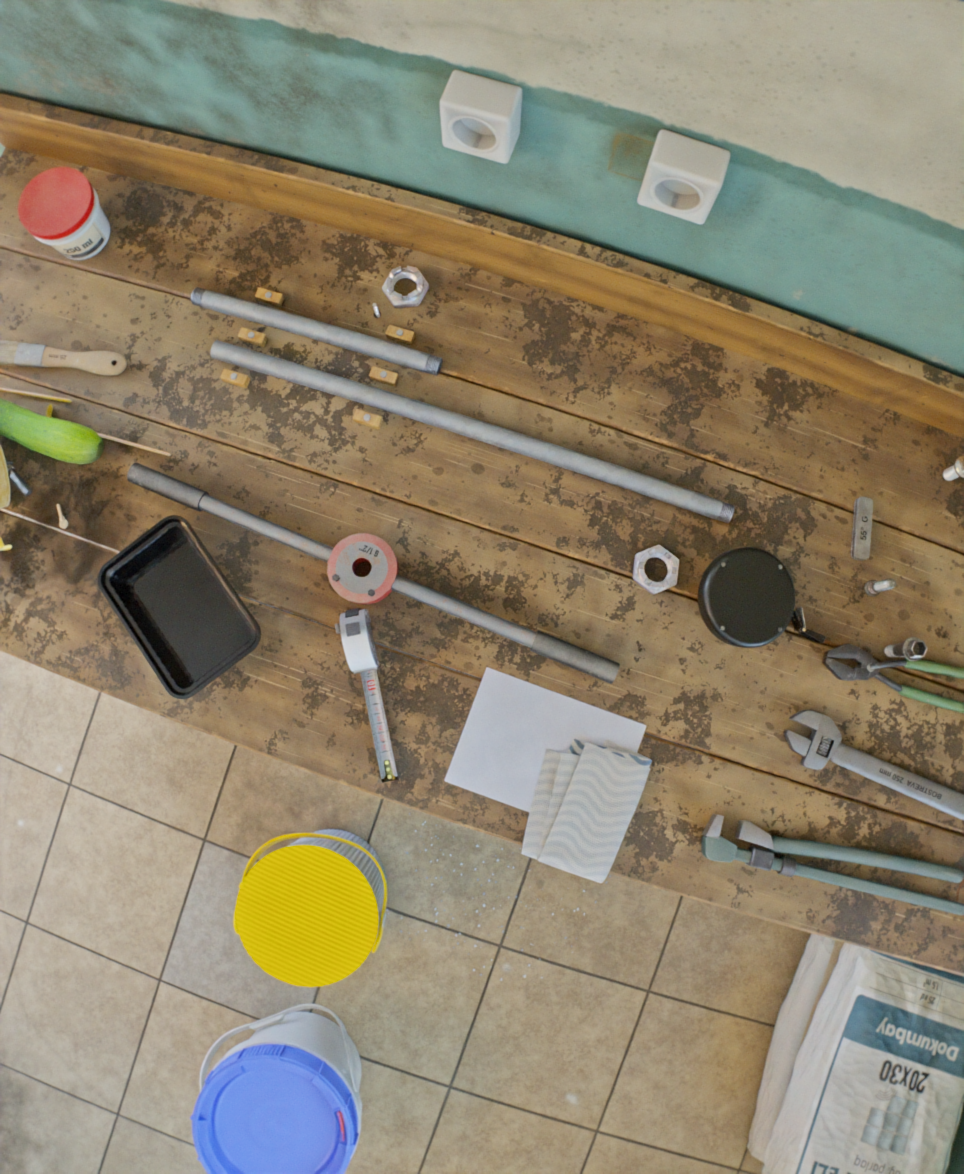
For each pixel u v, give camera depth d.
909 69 0.470
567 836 0.805
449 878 1.628
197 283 0.889
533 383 0.872
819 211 0.639
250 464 0.862
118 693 0.832
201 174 0.855
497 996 1.598
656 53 0.534
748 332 0.823
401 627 0.840
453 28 0.572
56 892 1.622
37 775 1.652
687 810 0.817
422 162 0.764
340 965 1.365
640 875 0.809
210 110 0.773
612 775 0.812
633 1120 1.563
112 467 0.862
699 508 0.837
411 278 0.886
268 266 0.891
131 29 0.674
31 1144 1.552
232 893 1.624
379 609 0.843
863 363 0.796
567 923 1.616
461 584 0.846
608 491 0.858
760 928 1.613
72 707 1.671
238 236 0.896
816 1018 1.427
